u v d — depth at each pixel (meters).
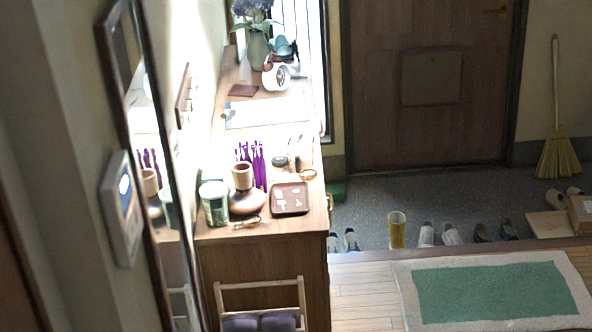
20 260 1.060
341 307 3.080
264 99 2.848
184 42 2.214
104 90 1.272
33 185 1.109
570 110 4.086
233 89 2.919
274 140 2.566
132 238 1.272
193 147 2.238
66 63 1.075
